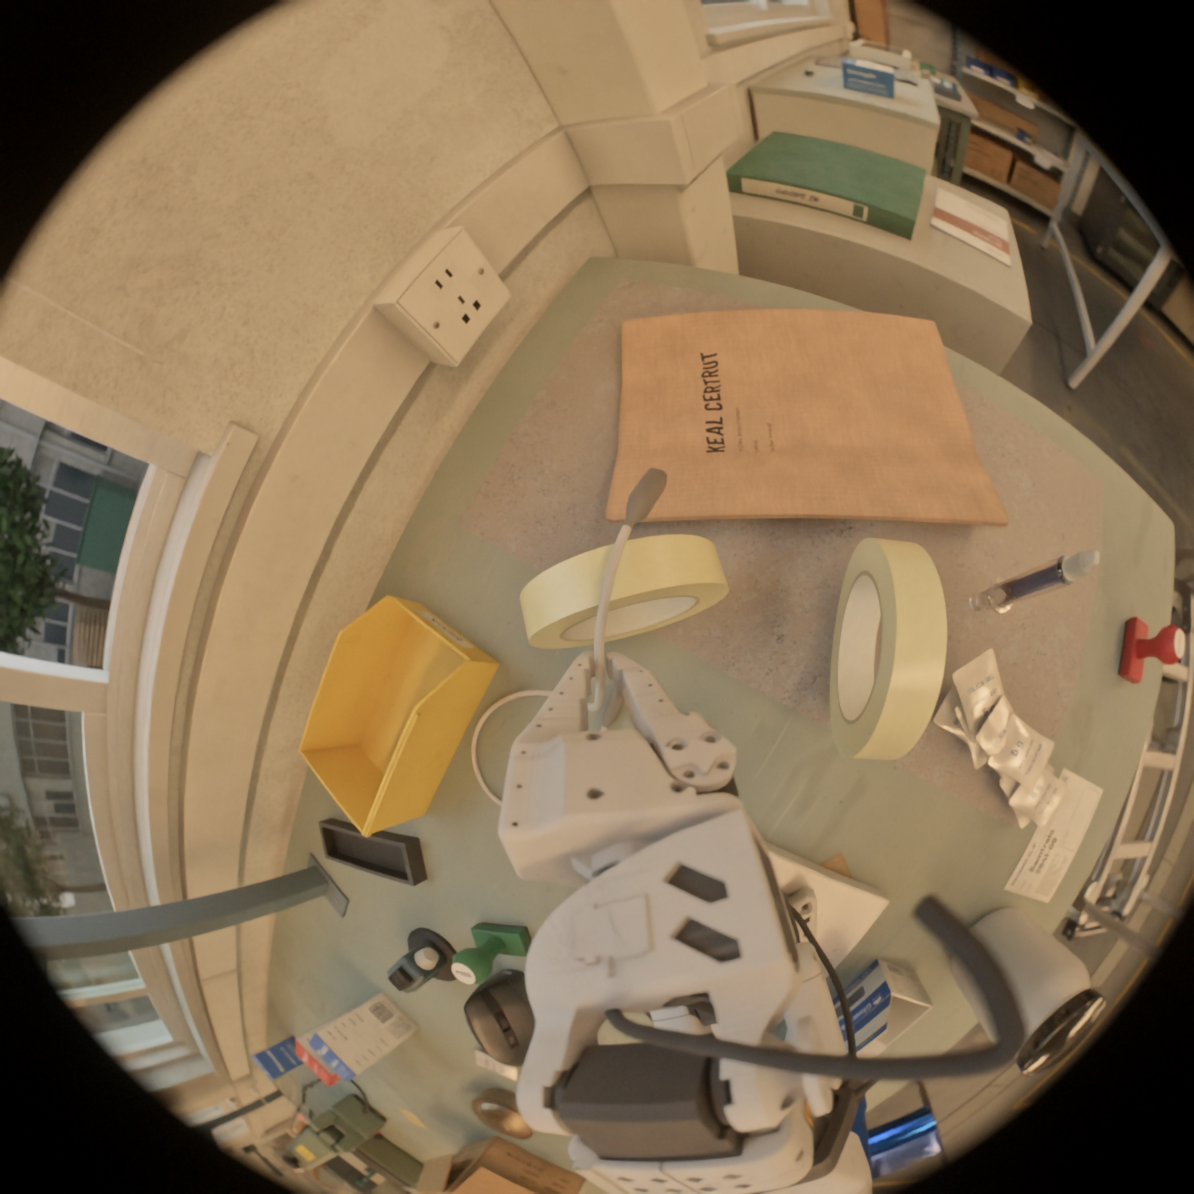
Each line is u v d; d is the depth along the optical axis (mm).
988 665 176
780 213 410
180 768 236
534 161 245
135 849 215
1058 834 141
